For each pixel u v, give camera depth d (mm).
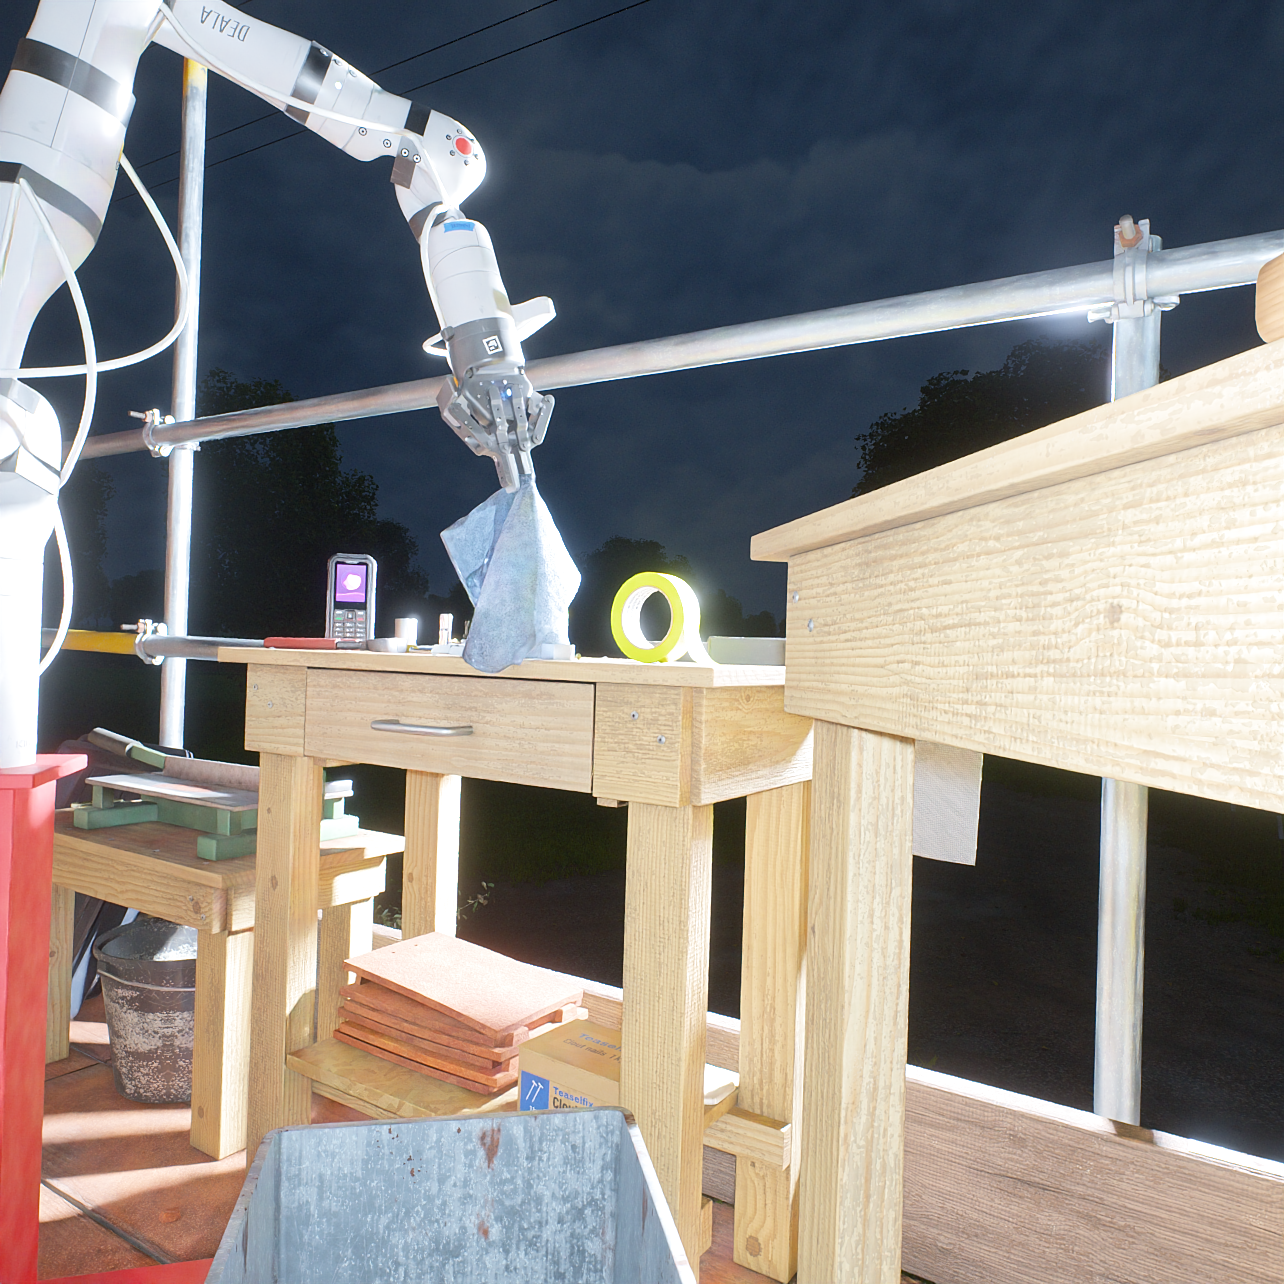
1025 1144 1039
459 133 958
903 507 464
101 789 1533
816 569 617
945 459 45825
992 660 410
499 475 1007
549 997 1179
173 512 2161
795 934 1085
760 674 900
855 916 608
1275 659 268
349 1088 1117
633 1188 787
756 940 1111
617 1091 966
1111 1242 991
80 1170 1265
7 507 808
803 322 1267
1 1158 764
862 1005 608
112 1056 1479
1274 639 269
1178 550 306
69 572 901
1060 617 365
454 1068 1106
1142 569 322
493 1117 836
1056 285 1097
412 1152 821
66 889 1589
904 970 614
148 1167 1278
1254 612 276
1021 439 367
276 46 878
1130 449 309
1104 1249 994
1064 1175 1017
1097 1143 1000
